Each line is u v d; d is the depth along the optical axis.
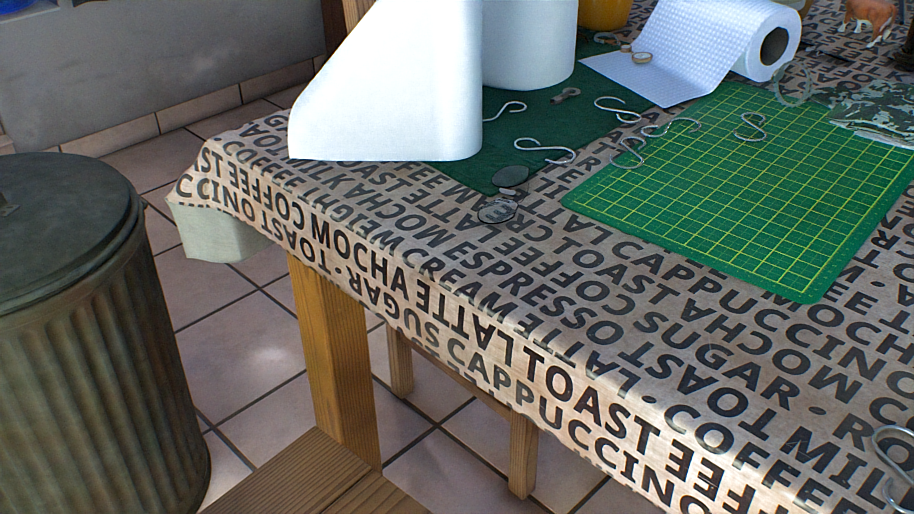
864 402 0.657
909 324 0.736
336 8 2.977
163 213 2.373
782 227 0.866
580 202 0.916
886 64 1.233
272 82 3.037
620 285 0.791
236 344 1.887
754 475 0.602
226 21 2.806
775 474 0.597
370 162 1.007
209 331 1.927
